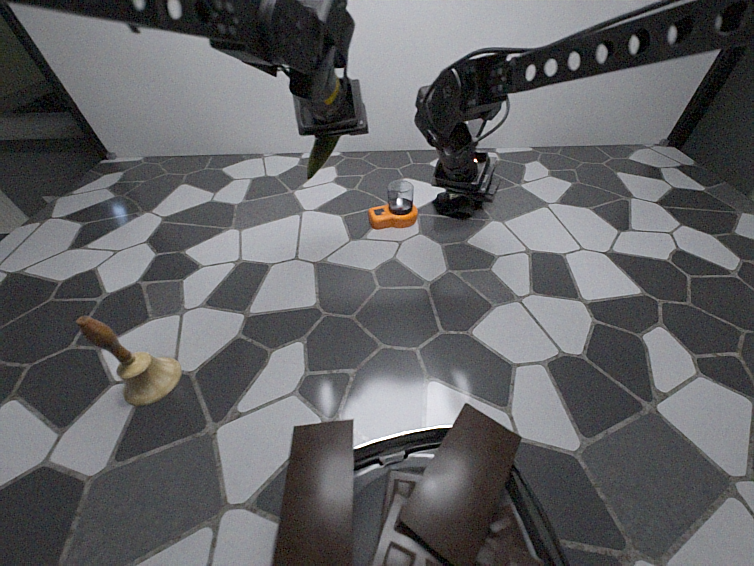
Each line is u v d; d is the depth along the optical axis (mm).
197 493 404
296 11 319
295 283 654
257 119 984
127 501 399
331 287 646
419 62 895
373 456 329
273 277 667
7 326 584
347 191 897
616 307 607
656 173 959
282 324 584
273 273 675
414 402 483
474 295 630
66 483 413
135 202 864
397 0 798
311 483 292
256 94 934
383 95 952
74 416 471
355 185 919
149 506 395
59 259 708
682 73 945
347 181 935
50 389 500
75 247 736
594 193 884
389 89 941
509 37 863
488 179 557
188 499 400
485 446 312
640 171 968
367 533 306
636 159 1022
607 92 973
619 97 985
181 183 932
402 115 995
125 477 417
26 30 807
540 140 1072
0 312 606
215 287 648
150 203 860
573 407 477
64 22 799
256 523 383
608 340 557
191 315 599
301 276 668
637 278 660
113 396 492
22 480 415
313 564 250
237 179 946
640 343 553
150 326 582
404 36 851
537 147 1085
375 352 543
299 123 496
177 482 413
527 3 813
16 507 395
